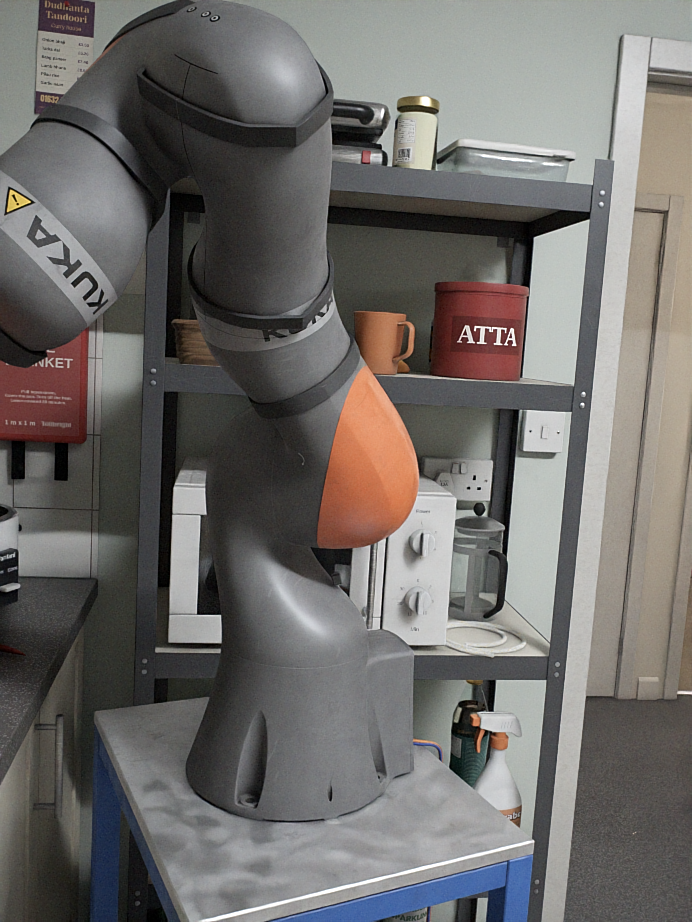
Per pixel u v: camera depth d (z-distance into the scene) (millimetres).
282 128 651
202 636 1411
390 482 912
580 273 1814
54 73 1623
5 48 1608
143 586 1378
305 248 763
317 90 677
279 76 651
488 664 1478
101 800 1158
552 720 1506
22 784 1280
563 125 1767
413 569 1444
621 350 3470
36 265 632
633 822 2697
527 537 1878
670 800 2847
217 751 964
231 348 825
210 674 1414
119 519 1755
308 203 724
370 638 1067
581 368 1426
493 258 1785
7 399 1652
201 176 707
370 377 911
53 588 1674
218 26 655
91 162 661
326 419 863
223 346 829
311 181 709
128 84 700
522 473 1857
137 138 715
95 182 654
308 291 804
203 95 655
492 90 1738
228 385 1355
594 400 1840
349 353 874
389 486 912
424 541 1405
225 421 1757
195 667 1409
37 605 1567
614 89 1771
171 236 1677
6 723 1098
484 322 1476
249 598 956
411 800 988
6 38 1606
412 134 1366
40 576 1743
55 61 1621
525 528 1875
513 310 1489
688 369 3519
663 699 3697
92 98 698
